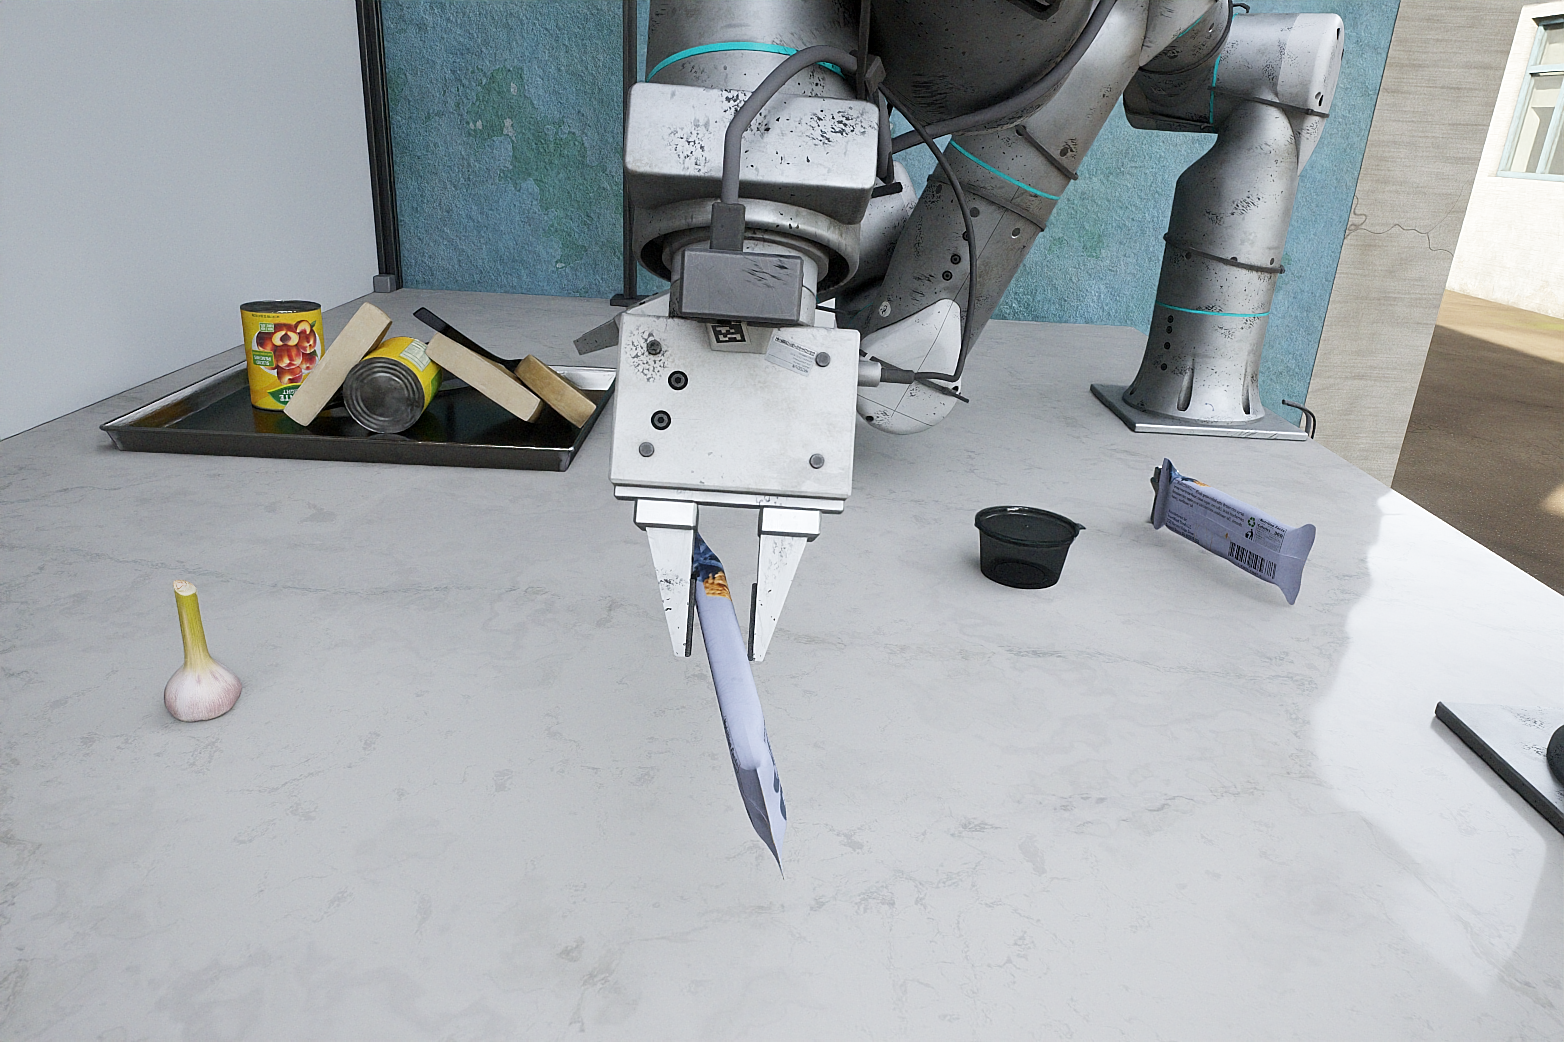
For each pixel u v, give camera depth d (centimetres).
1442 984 41.2
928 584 74.7
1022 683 62.0
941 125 46.0
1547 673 66.5
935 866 46.3
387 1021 37.1
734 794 50.5
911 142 46.9
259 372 106.0
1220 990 40.3
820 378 43.2
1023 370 143.3
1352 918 44.4
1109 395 127.8
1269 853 48.2
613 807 49.1
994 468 101.1
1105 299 187.2
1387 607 74.9
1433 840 49.7
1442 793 53.4
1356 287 185.8
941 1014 38.5
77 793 48.1
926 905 43.9
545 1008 37.9
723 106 39.0
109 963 38.9
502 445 92.1
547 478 92.1
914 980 40.0
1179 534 83.9
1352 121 176.1
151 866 43.8
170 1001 37.4
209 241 126.0
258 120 135.9
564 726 55.3
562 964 39.9
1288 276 185.4
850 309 99.1
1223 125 111.1
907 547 81.1
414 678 59.1
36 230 97.3
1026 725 57.6
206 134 124.2
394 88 175.5
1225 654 66.8
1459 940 43.5
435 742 53.3
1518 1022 39.5
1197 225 113.3
